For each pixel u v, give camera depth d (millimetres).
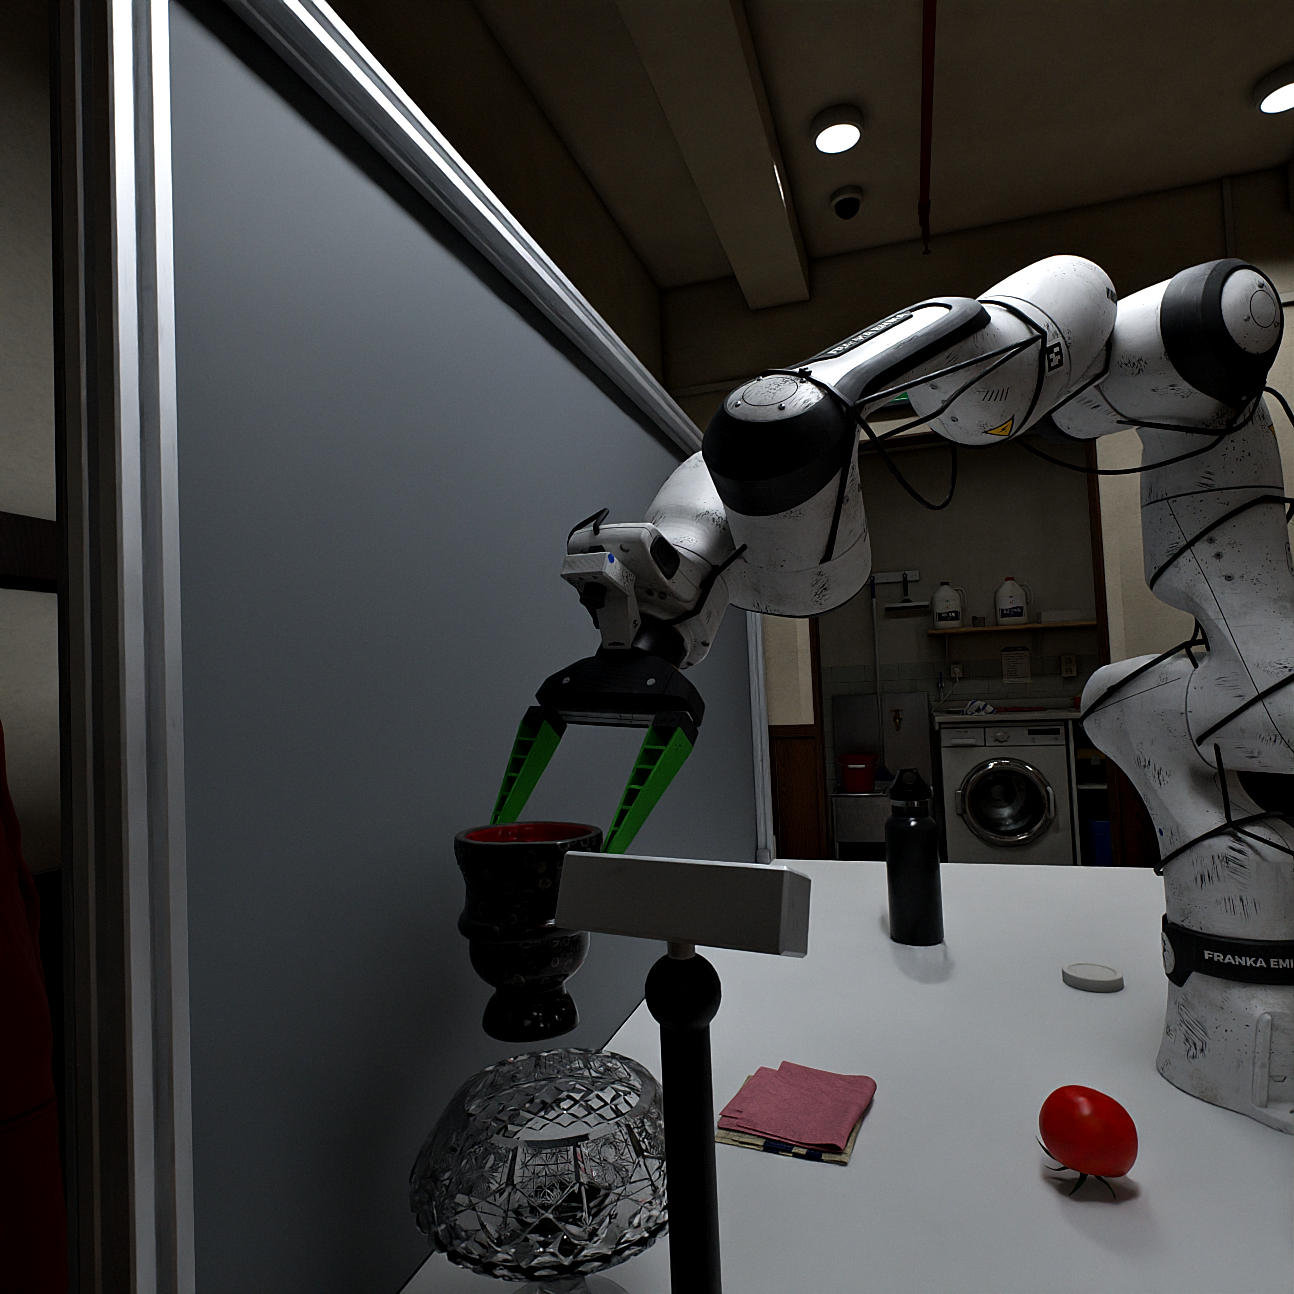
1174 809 745
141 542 343
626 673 549
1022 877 1506
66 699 341
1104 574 2939
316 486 492
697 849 1275
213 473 419
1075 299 650
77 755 338
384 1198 516
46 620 928
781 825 3275
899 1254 538
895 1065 800
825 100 2386
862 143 2585
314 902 471
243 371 442
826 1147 656
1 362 896
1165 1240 541
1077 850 4153
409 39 1716
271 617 451
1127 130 2578
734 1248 551
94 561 343
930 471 4985
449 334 648
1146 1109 701
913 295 3167
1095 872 1520
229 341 433
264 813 439
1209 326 638
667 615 571
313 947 468
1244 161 2764
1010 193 2891
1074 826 4174
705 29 1907
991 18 2113
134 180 350
